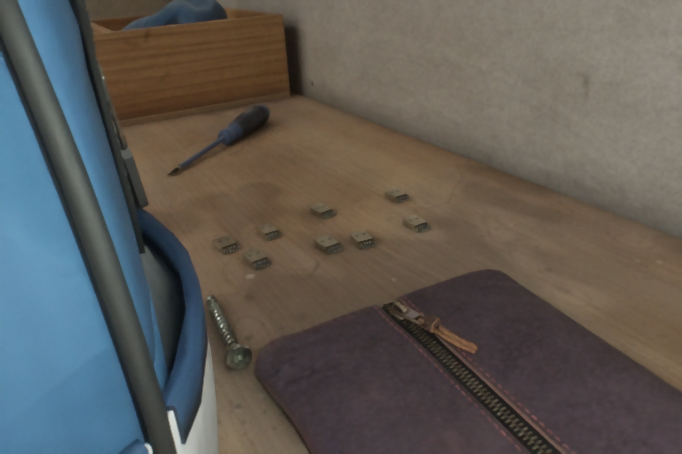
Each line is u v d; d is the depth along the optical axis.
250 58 0.778
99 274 0.092
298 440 0.234
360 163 0.545
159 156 0.601
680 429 0.208
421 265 0.360
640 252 0.360
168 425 0.105
